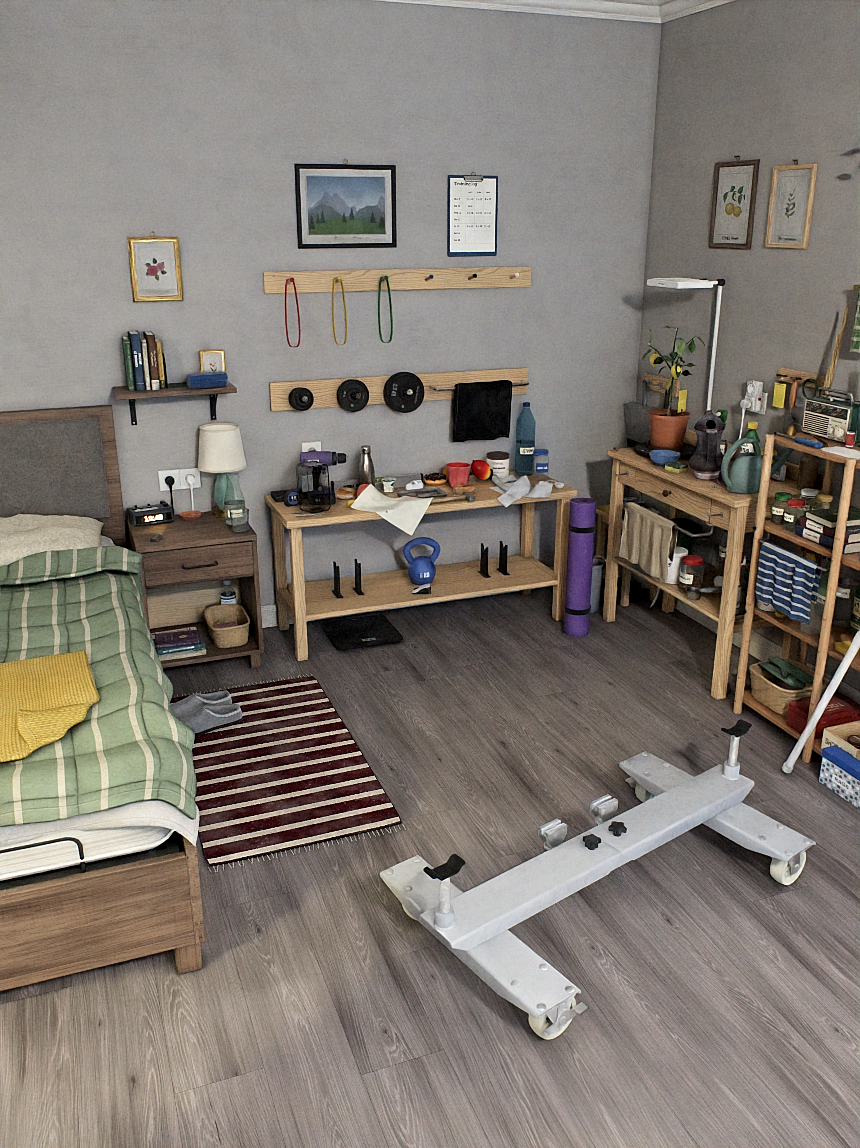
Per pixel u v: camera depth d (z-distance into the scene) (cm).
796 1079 208.6
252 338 399.5
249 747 339.7
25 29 337.9
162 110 361.2
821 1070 210.8
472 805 307.0
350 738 345.7
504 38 397.4
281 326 402.2
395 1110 201.6
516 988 213.6
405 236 408.7
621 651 416.1
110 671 264.2
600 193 433.9
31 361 372.4
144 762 219.2
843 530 302.3
